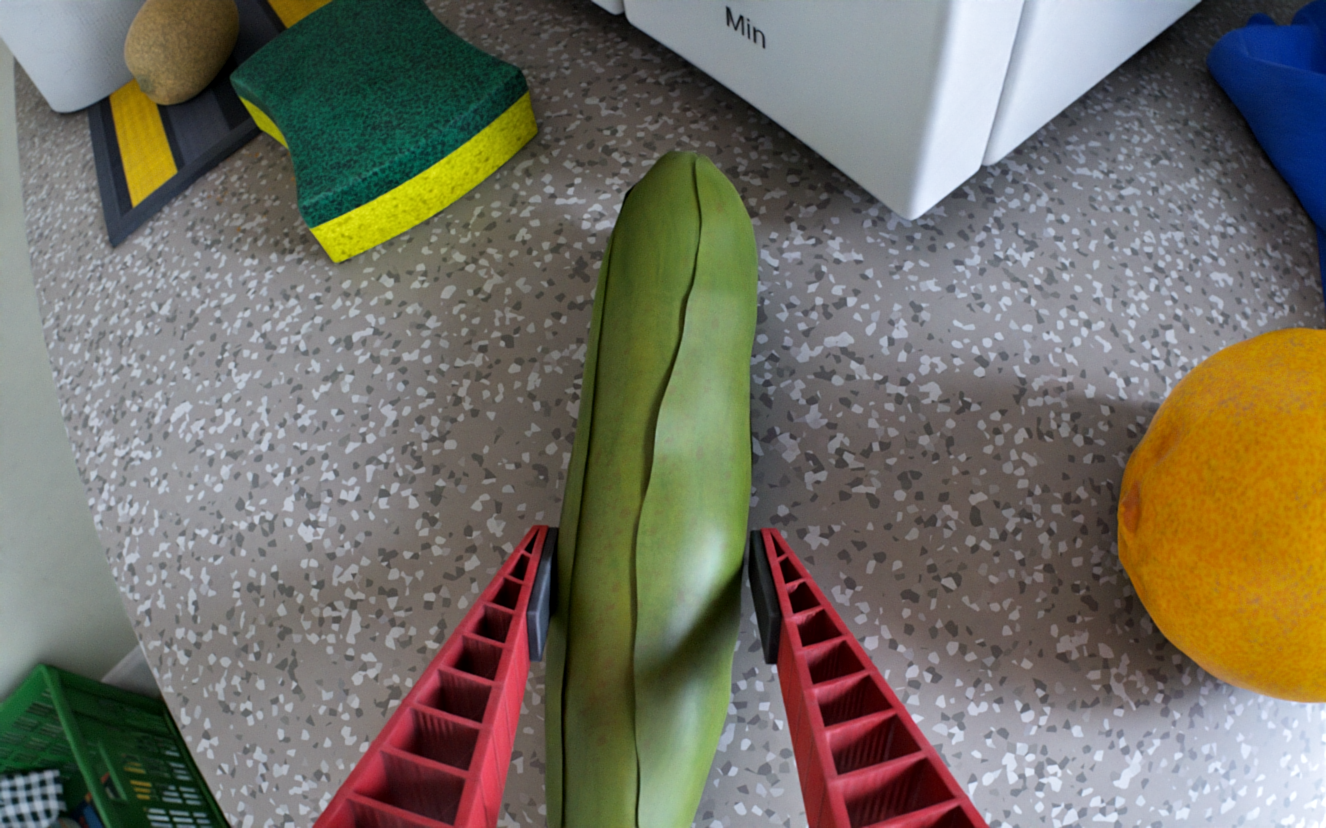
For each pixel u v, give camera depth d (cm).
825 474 18.1
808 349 19.4
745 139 22.4
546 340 20.1
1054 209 20.7
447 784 9.2
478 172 22.1
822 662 12.2
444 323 20.6
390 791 9.6
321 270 21.8
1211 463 12.0
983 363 18.9
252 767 16.1
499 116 21.1
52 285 23.3
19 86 30.9
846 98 17.3
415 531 18.3
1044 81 17.8
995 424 18.3
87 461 20.0
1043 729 15.3
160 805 84.0
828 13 15.7
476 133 20.8
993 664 16.0
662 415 14.8
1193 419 12.7
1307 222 20.1
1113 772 14.7
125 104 26.7
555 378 19.7
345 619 17.5
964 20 13.4
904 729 10.2
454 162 21.1
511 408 19.4
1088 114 22.2
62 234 24.4
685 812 13.5
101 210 24.6
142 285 22.6
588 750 13.2
